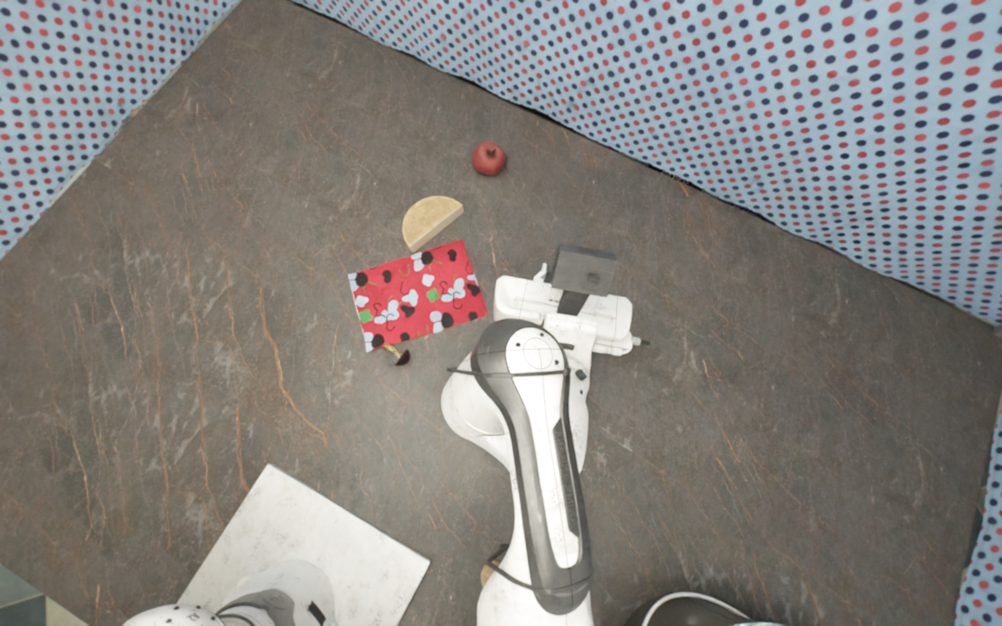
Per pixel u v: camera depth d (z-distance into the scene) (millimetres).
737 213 875
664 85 720
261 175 879
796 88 622
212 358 778
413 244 813
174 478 723
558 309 540
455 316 798
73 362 772
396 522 711
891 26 506
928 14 482
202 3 940
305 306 807
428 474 732
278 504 703
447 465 736
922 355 802
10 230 814
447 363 783
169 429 744
